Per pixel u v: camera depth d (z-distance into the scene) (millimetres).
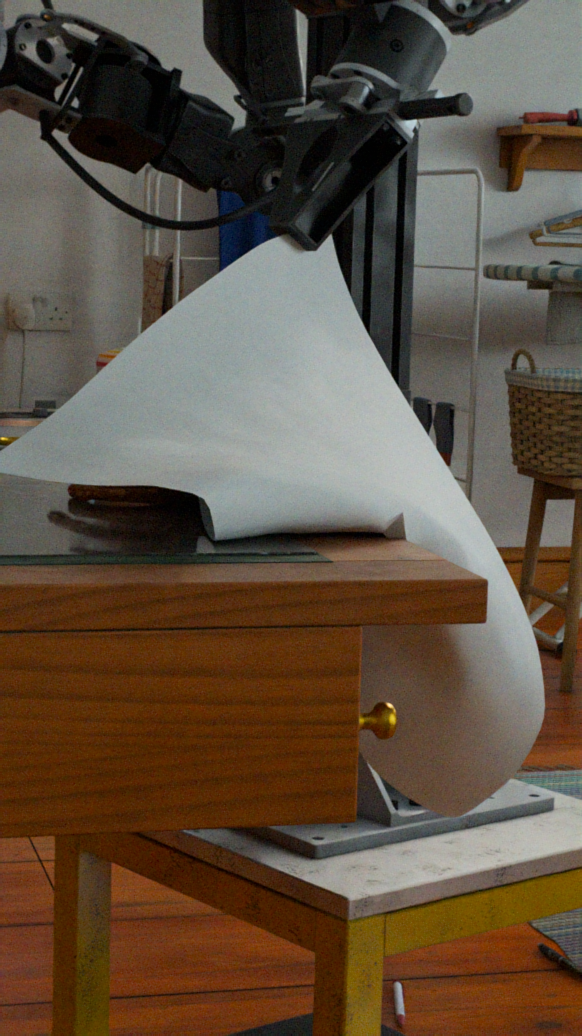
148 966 2630
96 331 4865
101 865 1675
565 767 3676
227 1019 2461
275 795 910
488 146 5043
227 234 4813
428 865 1476
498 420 5146
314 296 1220
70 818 888
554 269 4606
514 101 5044
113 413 1080
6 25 4718
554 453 4280
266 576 910
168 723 893
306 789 913
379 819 1543
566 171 5102
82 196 4814
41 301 4814
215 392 1119
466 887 1465
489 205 5064
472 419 4471
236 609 894
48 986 2550
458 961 2682
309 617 903
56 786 884
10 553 941
